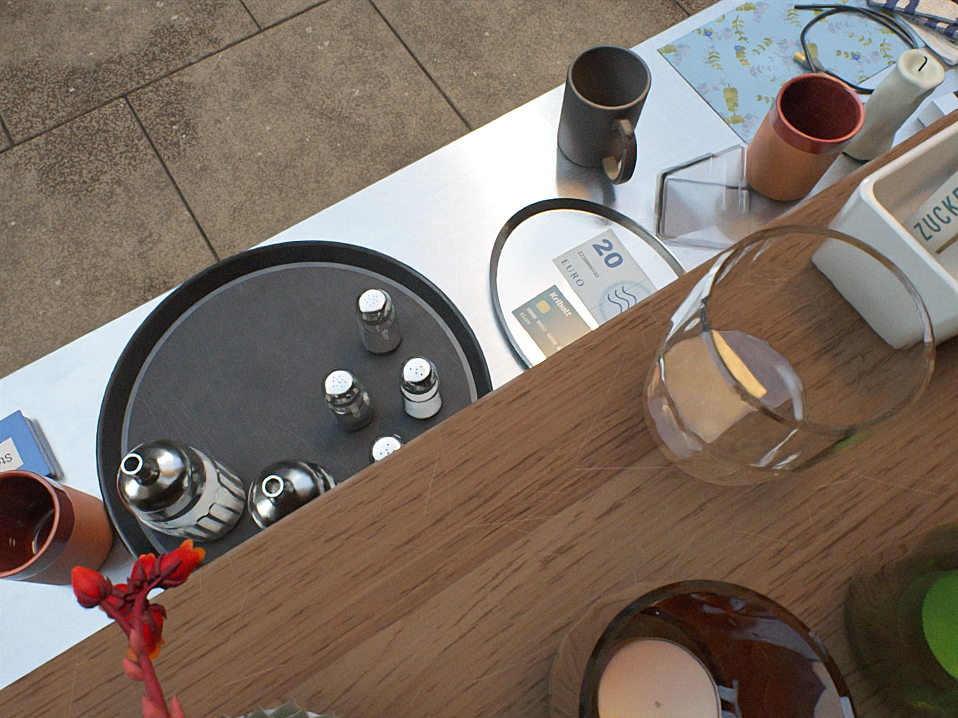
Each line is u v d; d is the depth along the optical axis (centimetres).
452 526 27.2
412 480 27.9
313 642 25.8
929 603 23.6
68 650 25.9
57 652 60.9
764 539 26.9
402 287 72.7
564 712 24.9
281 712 19.0
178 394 68.7
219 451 66.6
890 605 26.0
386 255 71.8
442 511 27.5
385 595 26.4
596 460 28.1
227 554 27.0
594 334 30.1
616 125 70.1
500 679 25.3
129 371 68.8
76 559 58.9
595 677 23.5
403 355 69.9
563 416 28.8
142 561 19.3
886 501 27.4
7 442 66.1
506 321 71.1
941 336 27.1
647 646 23.2
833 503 27.4
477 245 74.9
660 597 26.2
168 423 67.7
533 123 80.5
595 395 29.1
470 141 79.8
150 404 68.4
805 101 72.6
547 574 26.6
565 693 25.1
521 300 72.0
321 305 72.0
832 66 82.8
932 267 25.5
